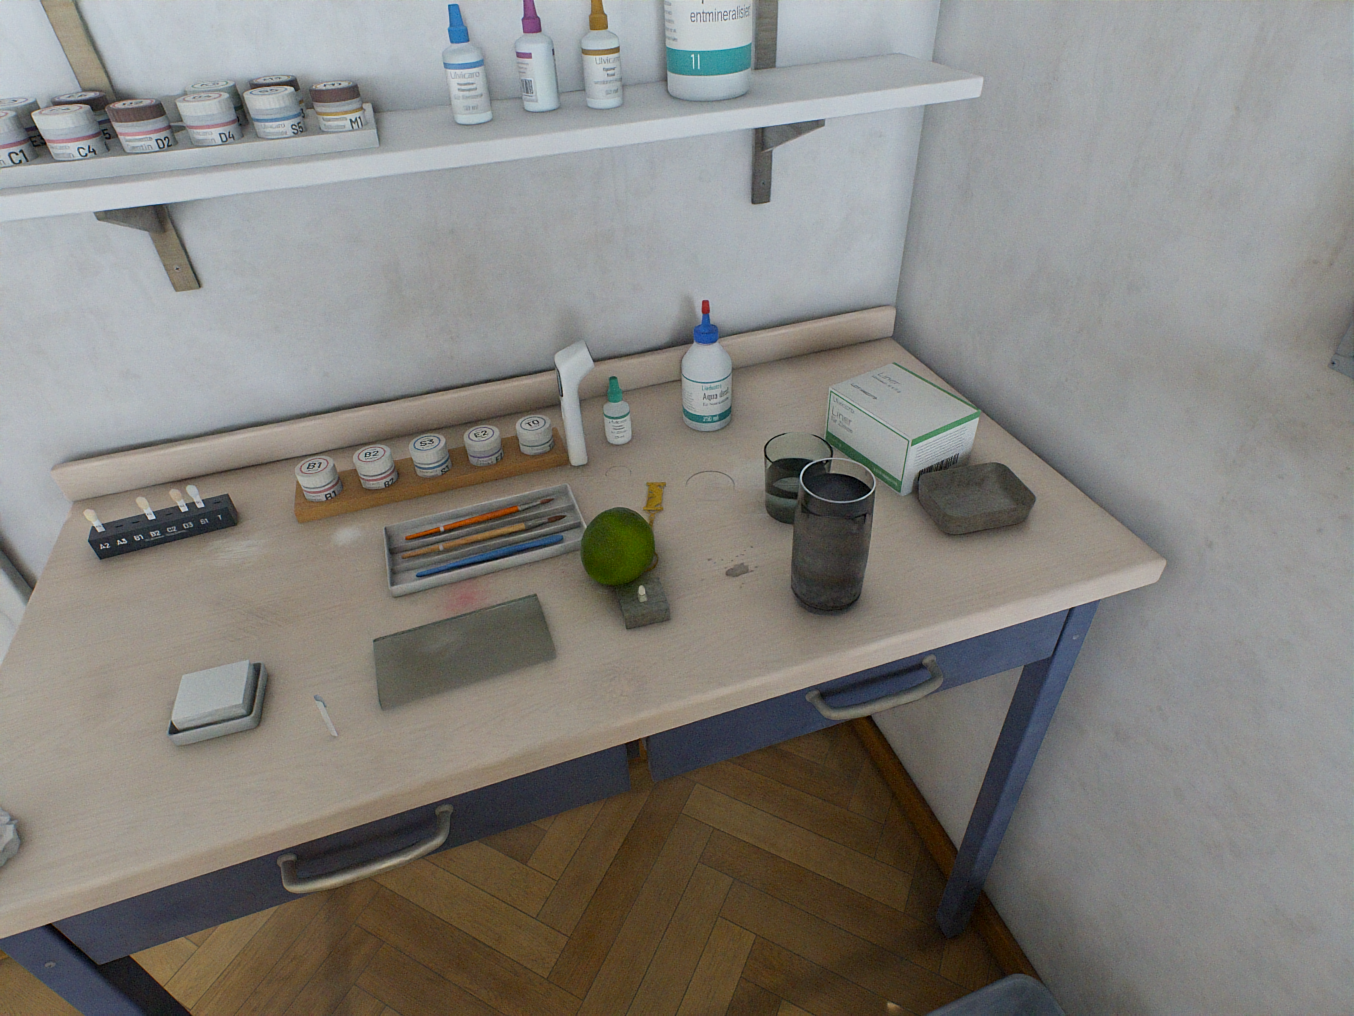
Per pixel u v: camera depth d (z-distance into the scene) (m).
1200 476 0.739
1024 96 0.838
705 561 0.791
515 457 0.920
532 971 1.301
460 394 0.985
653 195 0.953
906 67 0.871
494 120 0.762
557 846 1.464
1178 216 0.701
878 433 0.854
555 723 0.647
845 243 1.074
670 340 1.075
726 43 0.756
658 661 0.693
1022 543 0.793
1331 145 0.577
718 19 0.742
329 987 1.297
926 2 0.924
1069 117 0.789
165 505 0.902
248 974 1.318
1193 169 0.679
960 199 0.970
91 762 0.638
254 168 0.662
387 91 0.806
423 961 1.320
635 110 0.771
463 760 0.624
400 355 0.969
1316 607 0.664
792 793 1.527
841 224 1.055
